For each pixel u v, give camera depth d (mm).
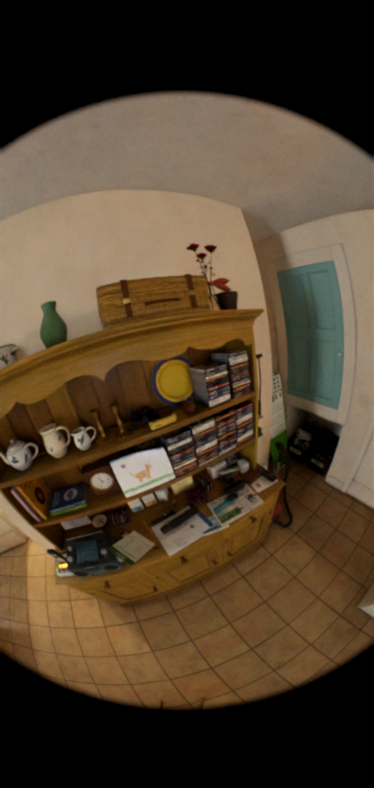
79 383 733
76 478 830
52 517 625
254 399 932
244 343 788
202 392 827
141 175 401
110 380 792
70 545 612
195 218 731
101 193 456
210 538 744
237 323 734
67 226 482
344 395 1253
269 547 1187
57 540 677
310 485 1683
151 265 752
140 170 357
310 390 1640
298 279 1265
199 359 959
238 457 1270
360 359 1012
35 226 390
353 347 1031
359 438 1164
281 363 1912
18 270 458
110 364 573
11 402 439
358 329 936
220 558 992
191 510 881
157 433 723
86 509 691
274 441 1920
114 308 518
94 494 789
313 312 1287
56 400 700
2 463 546
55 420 718
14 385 430
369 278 623
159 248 733
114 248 643
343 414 1303
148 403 904
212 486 1048
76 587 515
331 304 1080
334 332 1165
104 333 495
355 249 583
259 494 921
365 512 968
